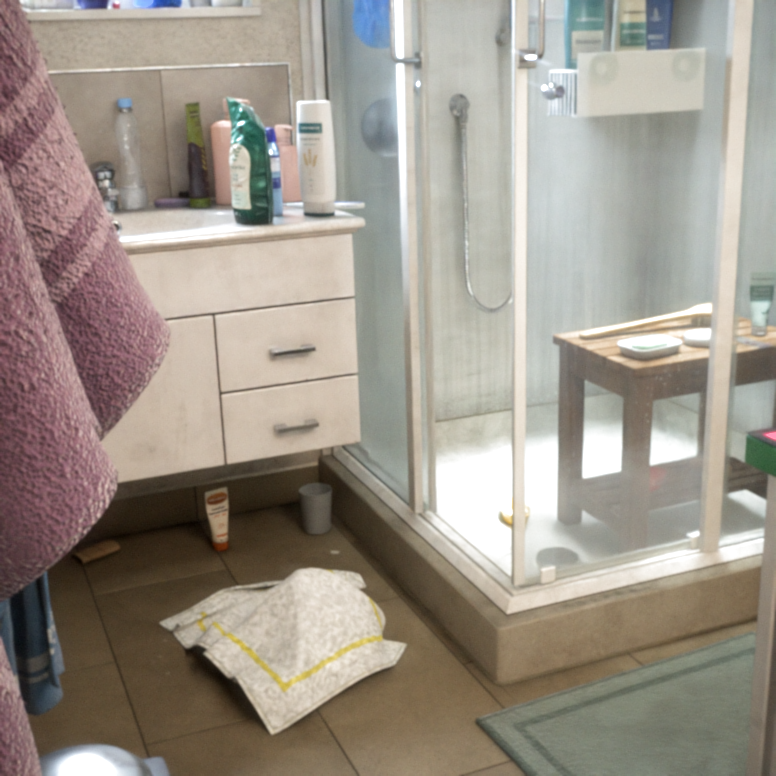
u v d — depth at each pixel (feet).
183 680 6.824
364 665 6.695
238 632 6.820
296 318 7.354
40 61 1.639
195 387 7.213
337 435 7.699
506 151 9.349
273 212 7.216
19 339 1.390
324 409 7.608
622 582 6.980
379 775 5.865
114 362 1.739
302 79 8.525
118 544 8.771
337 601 6.811
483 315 9.683
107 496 1.491
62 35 7.813
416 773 5.870
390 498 8.359
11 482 1.425
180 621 7.511
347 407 7.671
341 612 6.789
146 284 6.914
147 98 8.114
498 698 6.520
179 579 8.148
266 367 7.365
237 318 7.198
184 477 9.040
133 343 1.750
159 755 6.098
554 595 6.814
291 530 8.918
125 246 6.754
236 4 8.241
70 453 1.440
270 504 9.365
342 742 6.156
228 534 8.885
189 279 7.010
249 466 9.235
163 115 8.193
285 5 8.349
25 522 1.443
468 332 9.670
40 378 1.409
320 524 8.793
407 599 7.734
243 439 7.438
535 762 5.882
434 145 9.086
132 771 4.493
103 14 7.843
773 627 2.222
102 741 6.242
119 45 7.975
